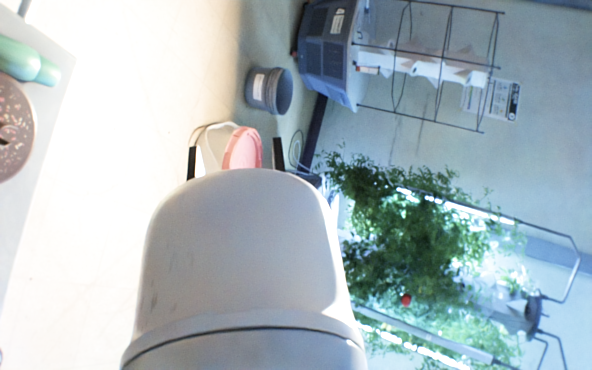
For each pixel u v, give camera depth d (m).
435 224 1.716
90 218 1.329
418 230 1.707
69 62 0.393
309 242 0.111
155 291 0.102
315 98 3.212
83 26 1.148
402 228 1.822
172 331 0.079
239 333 0.076
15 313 1.101
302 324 0.081
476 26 2.833
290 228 0.110
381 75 3.070
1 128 0.253
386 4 3.193
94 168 1.307
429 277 1.683
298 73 2.792
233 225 0.107
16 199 0.365
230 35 1.918
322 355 0.079
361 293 1.791
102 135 1.312
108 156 1.357
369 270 1.769
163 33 1.487
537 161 2.456
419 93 2.910
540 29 2.623
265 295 0.095
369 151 2.973
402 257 1.790
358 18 2.293
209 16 1.731
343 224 2.930
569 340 2.150
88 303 1.385
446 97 2.816
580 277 2.199
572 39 2.511
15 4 0.932
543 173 2.424
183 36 1.600
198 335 0.077
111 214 1.422
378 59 2.467
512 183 2.498
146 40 1.412
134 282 1.610
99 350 1.476
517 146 2.533
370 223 1.988
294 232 0.110
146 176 1.565
